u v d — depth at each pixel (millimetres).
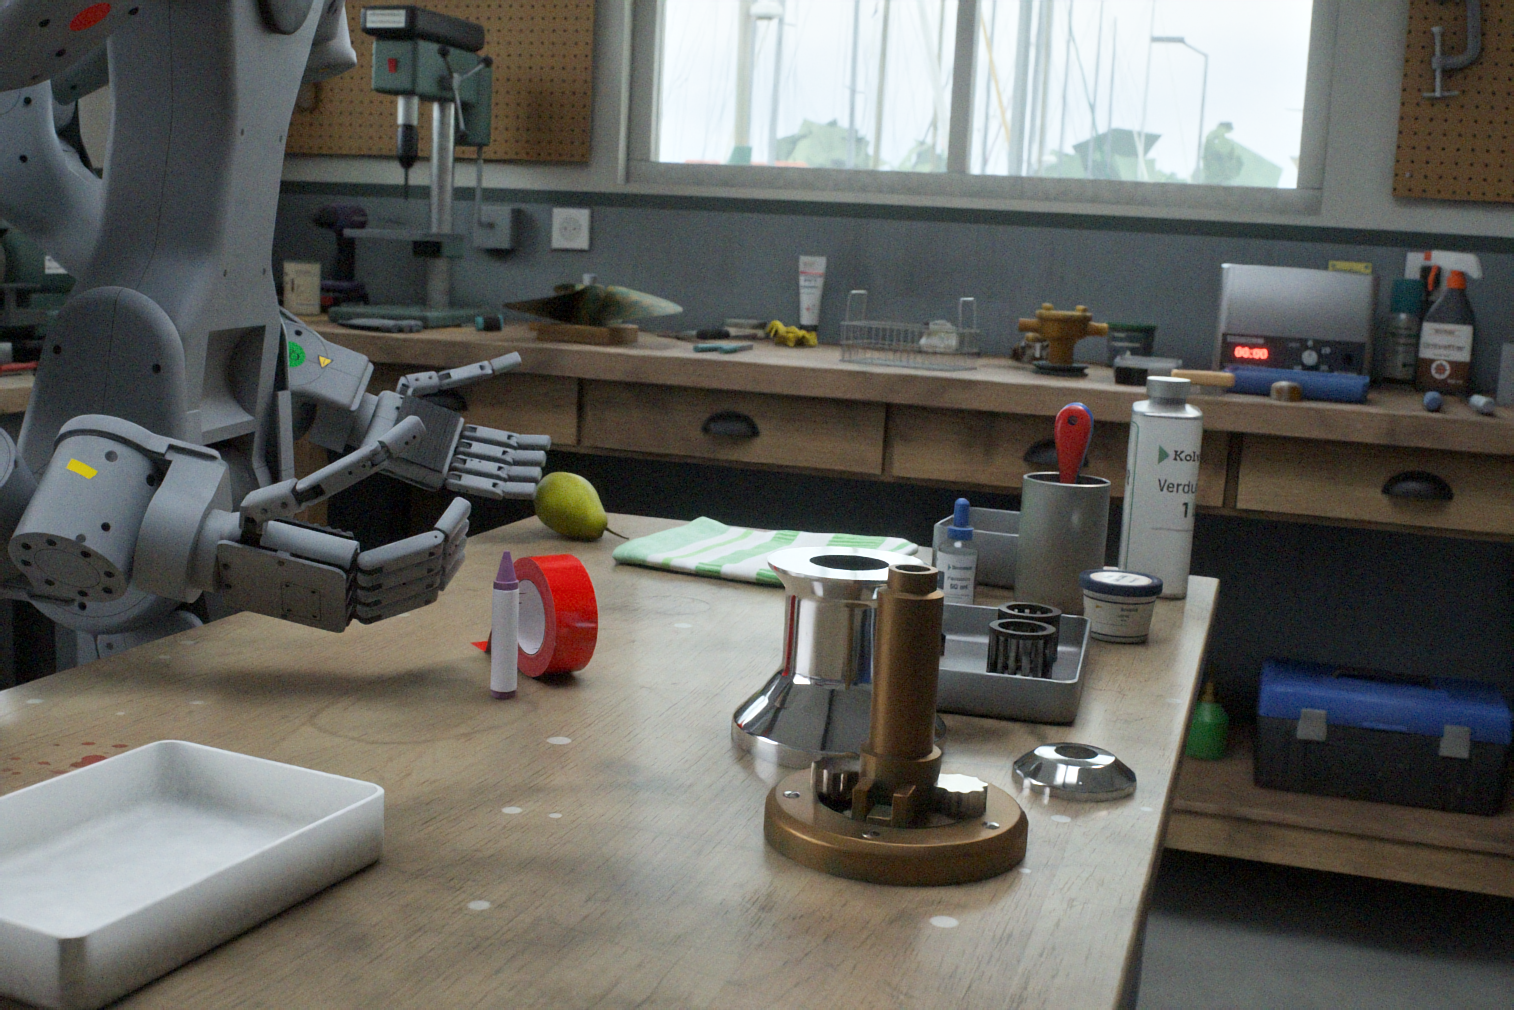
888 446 2670
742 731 958
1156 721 1059
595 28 3339
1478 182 2838
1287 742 2636
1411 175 2872
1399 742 2587
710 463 2771
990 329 3171
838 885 761
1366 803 2610
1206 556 3101
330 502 3692
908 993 653
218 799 801
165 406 1180
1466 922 2755
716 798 872
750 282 3310
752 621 1281
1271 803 2591
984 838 780
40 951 585
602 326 2861
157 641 1125
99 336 1177
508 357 1613
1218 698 2809
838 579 923
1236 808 2563
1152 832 852
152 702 984
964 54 3163
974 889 764
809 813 802
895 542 1514
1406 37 2843
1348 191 2932
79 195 1435
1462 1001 2447
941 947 698
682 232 3340
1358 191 2926
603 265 3405
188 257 1213
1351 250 2943
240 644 1130
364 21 3003
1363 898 2847
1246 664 3105
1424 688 2651
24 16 983
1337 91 2914
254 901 673
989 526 1581
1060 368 2687
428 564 1034
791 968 671
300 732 944
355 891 723
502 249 3433
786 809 806
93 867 723
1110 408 2481
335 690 1033
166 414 1181
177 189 1208
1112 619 1265
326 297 3375
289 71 1279
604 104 3356
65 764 864
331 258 3605
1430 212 2893
